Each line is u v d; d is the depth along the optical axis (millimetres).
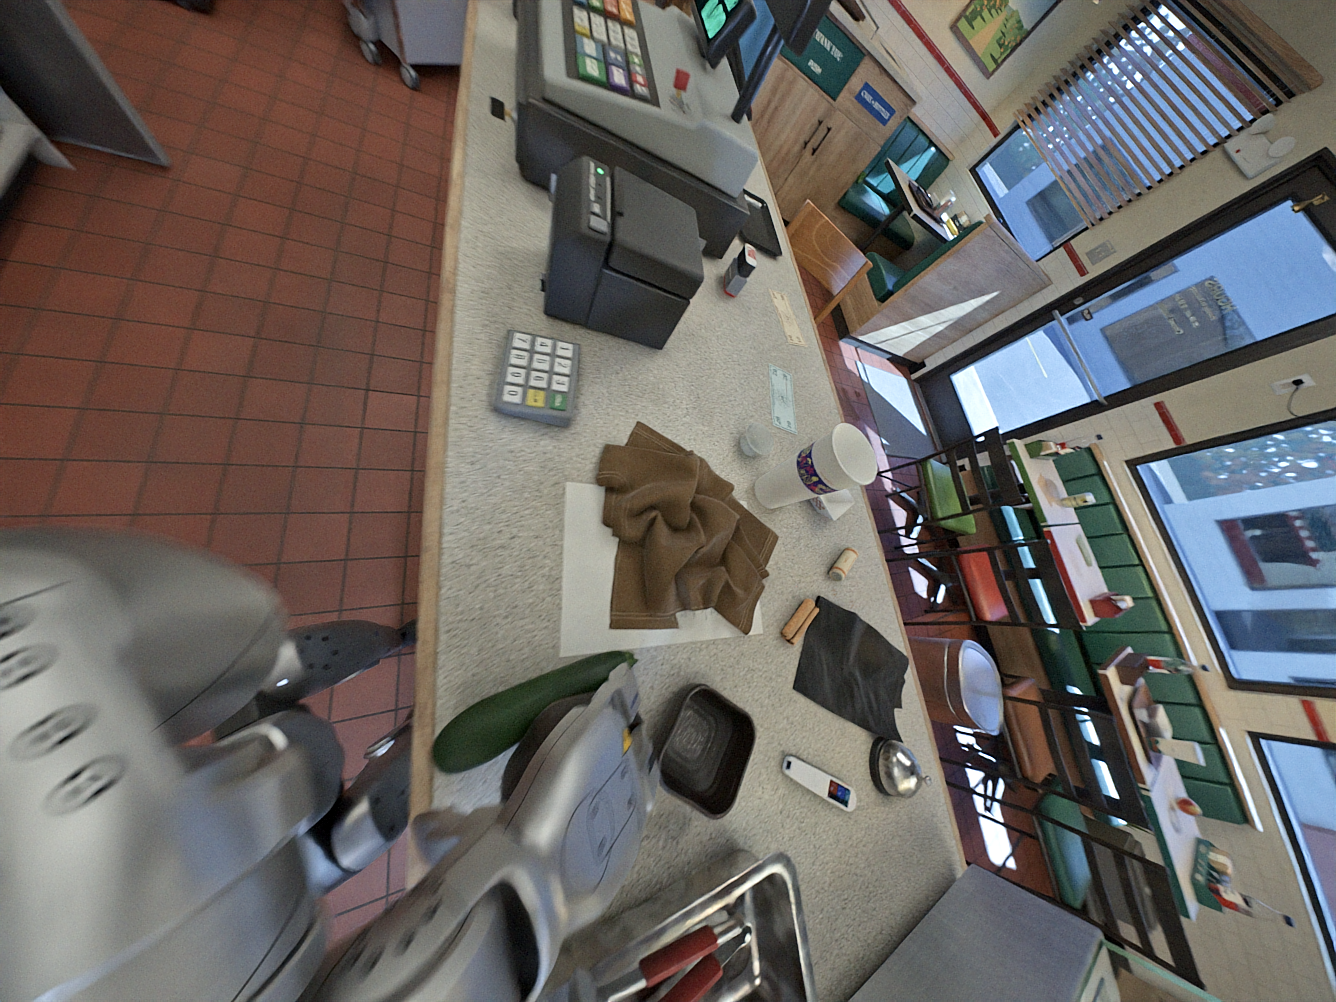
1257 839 1593
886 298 2461
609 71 459
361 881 809
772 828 407
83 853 64
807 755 458
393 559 1026
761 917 359
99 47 1030
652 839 346
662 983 313
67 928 60
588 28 479
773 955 344
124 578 85
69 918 61
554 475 411
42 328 815
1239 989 1595
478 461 376
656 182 547
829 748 478
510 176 516
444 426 371
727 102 544
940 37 2144
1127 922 1815
